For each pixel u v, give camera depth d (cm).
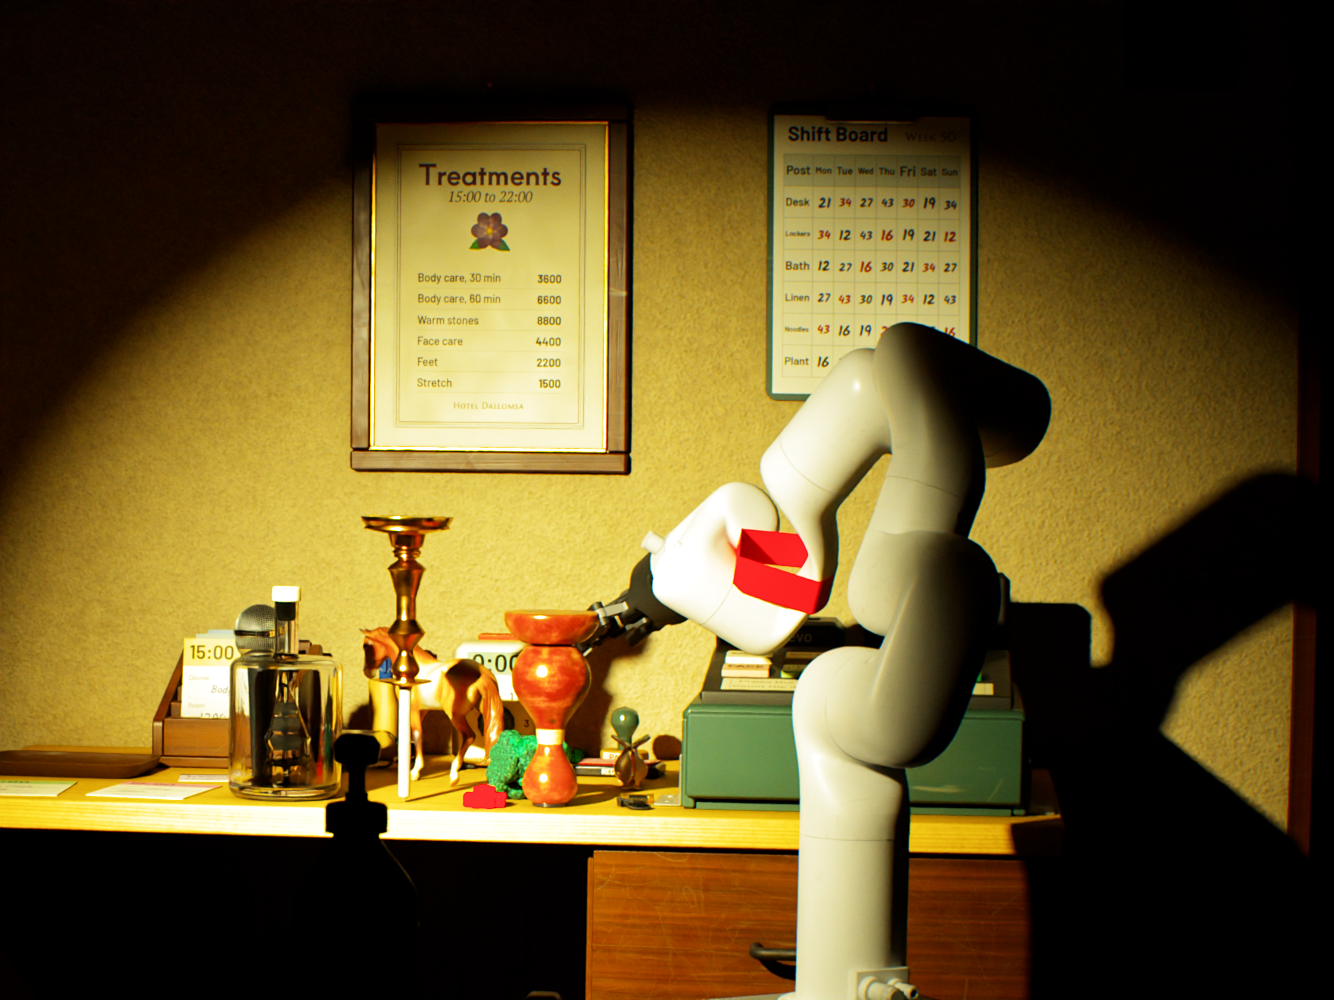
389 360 391.0
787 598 334.3
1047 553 381.5
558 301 387.2
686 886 339.1
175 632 398.7
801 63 381.8
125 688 400.2
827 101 381.6
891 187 380.7
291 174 392.4
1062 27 376.5
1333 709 391.7
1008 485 381.6
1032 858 335.1
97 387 398.0
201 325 395.4
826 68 381.3
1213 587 378.6
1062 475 380.5
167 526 397.9
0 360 399.7
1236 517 377.6
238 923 397.1
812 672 306.9
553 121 385.5
